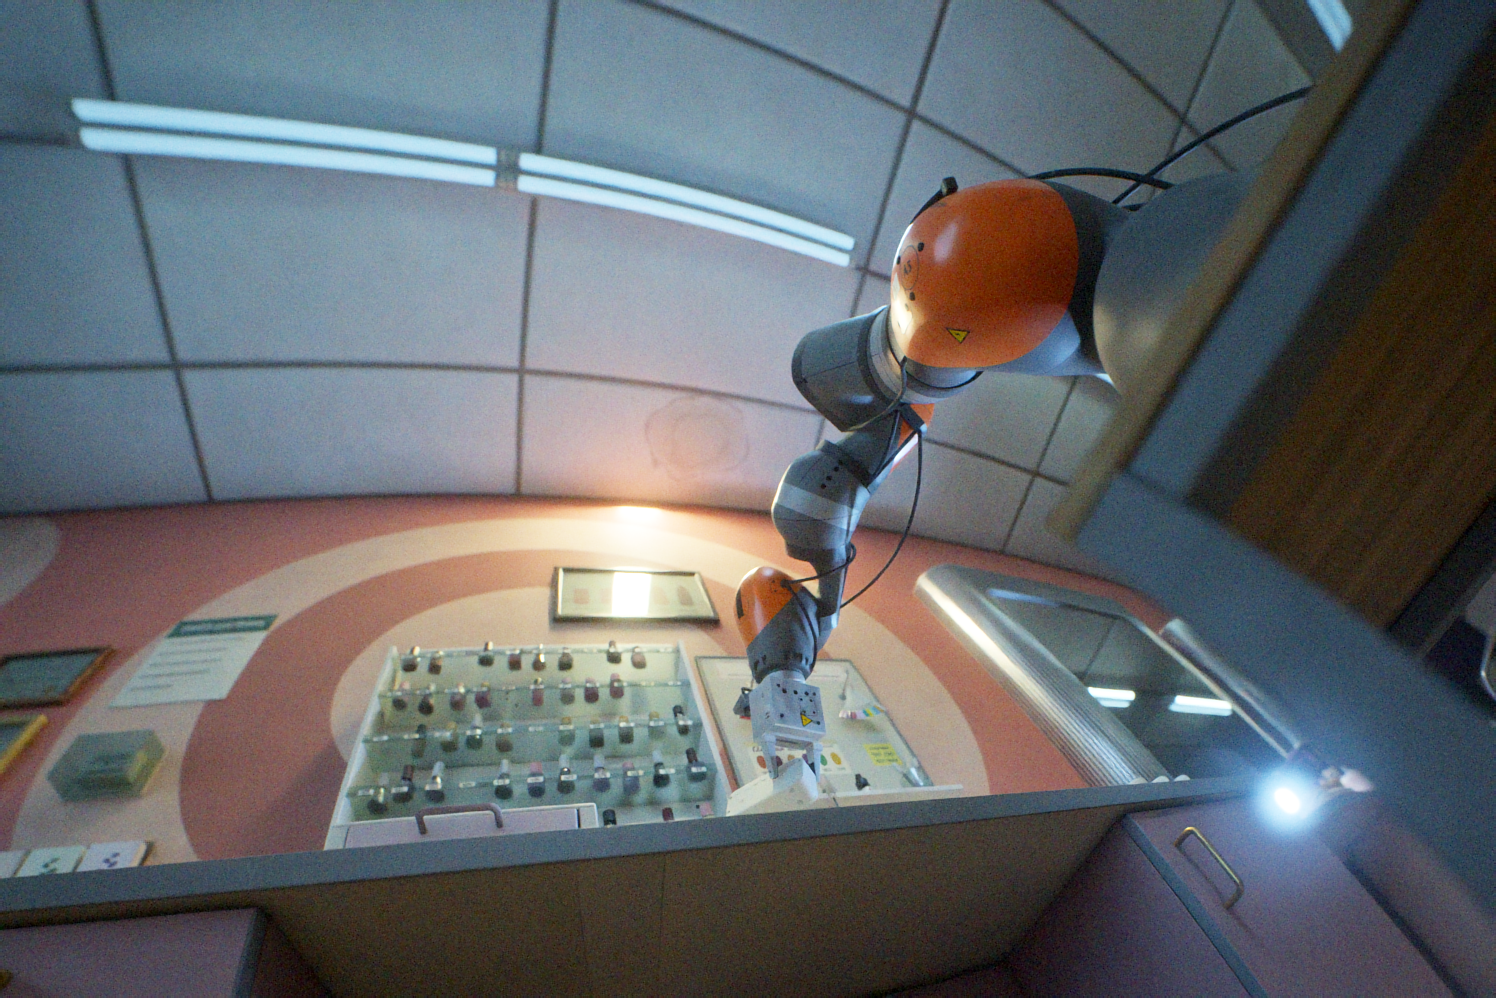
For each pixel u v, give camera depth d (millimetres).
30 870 507
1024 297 351
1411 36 71
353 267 1165
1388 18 72
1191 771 1501
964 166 1553
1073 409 2502
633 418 1918
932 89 1324
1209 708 1944
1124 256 251
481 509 1806
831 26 1114
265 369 1238
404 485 1722
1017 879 716
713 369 1892
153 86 637
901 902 641
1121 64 1338
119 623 913
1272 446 142
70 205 698
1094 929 749
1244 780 859
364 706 994
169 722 795
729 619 1625
